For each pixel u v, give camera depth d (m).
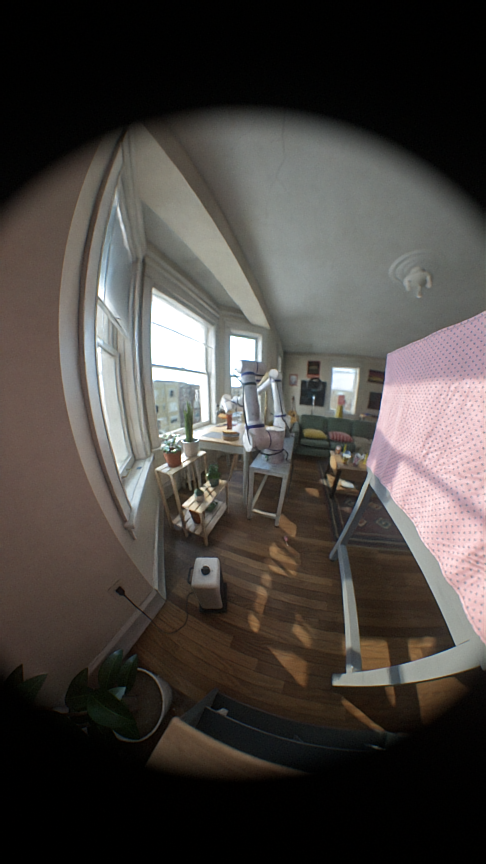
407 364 0.379
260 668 0.357
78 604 0.255
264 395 2.874
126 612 0.418
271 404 3.351
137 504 0.654
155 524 1.038
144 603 0.514
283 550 1.040
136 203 0.309
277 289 1.592
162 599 0.632
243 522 1.342
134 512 0.599
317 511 1.435
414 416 0.363
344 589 0.562
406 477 0.367
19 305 0.116
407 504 0.344
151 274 0.897
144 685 0.195
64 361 0.256
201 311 1.661
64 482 0.287
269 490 1.833
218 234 0.648
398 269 0.736
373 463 0.624
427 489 0.277
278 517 1.228
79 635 0.215
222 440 1.398
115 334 0.800
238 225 0.689
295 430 2.512
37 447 0.222
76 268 0.199
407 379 0.386
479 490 0.129
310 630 0.501
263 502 1.618
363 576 0.730
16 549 0.151
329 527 1.213
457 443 0.198
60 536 0.261
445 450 0.234
